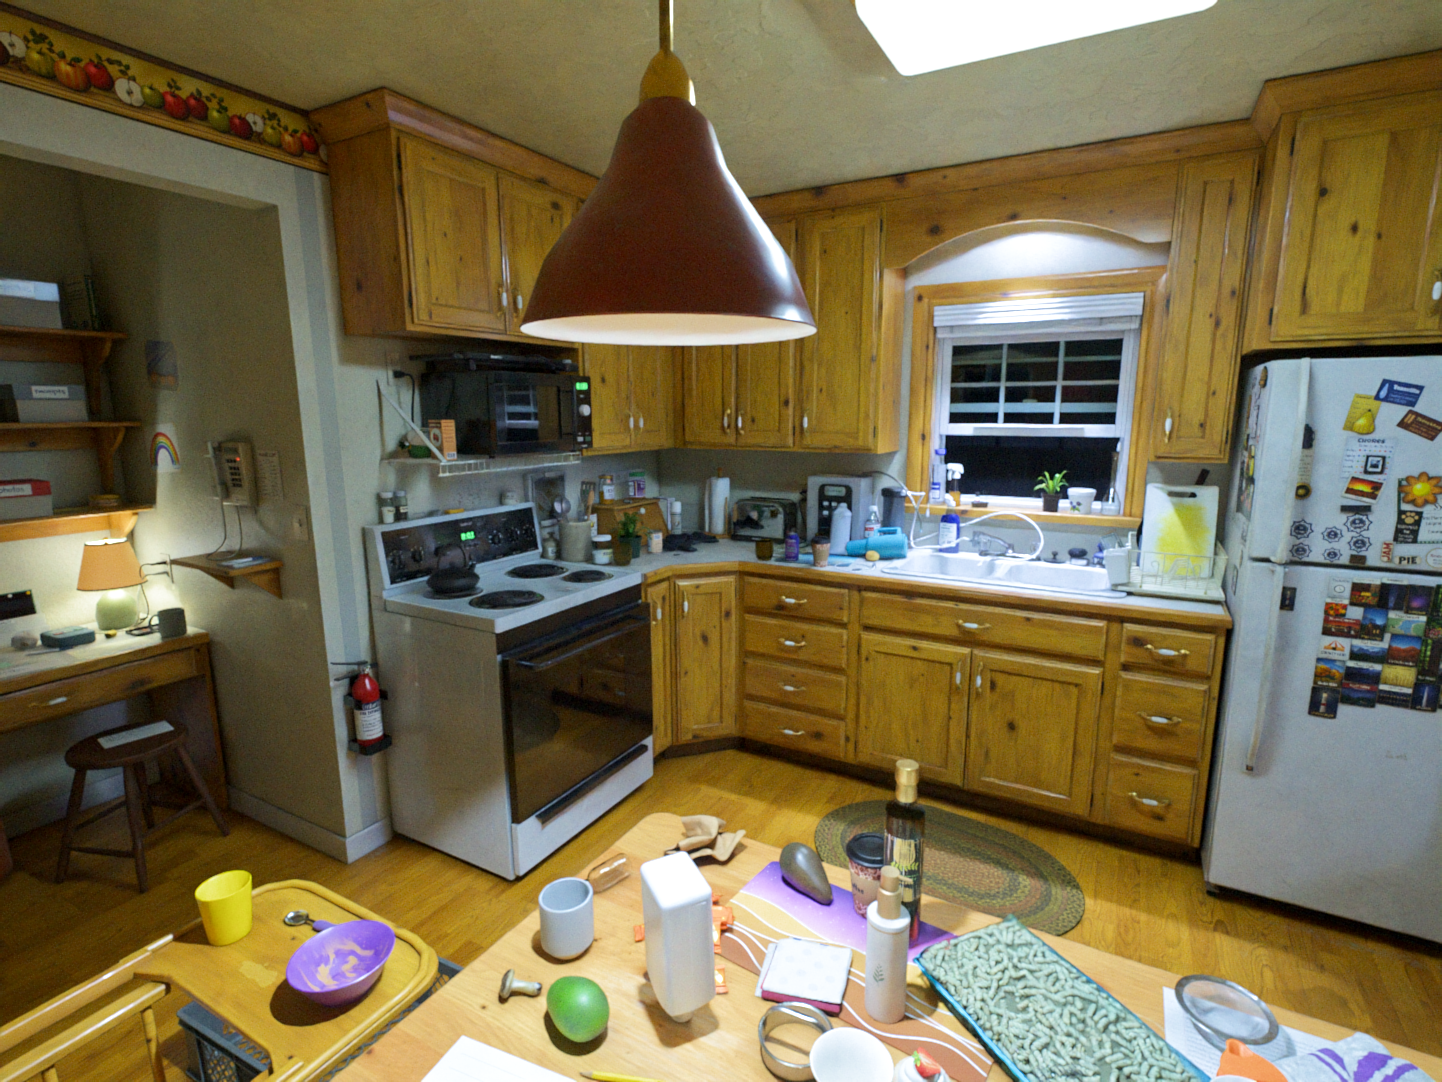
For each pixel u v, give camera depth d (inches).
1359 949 83.11
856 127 91.64
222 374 95.79
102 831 107.16
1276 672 83.75
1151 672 95.18
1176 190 95.30
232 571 90.46
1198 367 96.77
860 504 128.51
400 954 43.02
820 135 94.30
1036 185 102.97
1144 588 99.25
